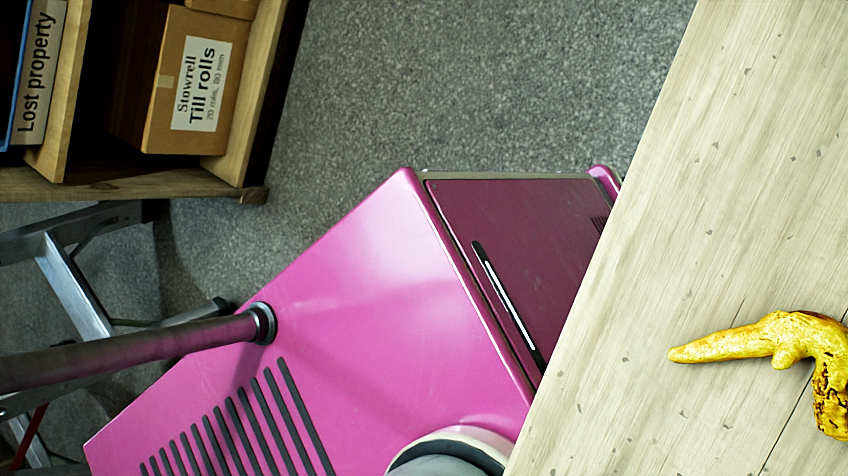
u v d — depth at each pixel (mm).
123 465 1051
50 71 1301
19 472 1767
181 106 1540
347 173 1599
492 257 747
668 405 297
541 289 781
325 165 1635
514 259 776
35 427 1700
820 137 259
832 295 260
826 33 256
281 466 855
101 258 2191
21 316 2506
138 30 1498
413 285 723
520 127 1346
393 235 734
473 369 689
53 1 1249
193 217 1922
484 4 1372
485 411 685
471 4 1388
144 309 2080
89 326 1705
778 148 267
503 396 672
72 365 661
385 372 752
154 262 2036
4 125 1383
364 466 779
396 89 1505
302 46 1651
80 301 1720
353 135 1581
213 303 1785
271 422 857
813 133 260
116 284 2154
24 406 1561
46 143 1350
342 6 1574
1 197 1271
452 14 1414
